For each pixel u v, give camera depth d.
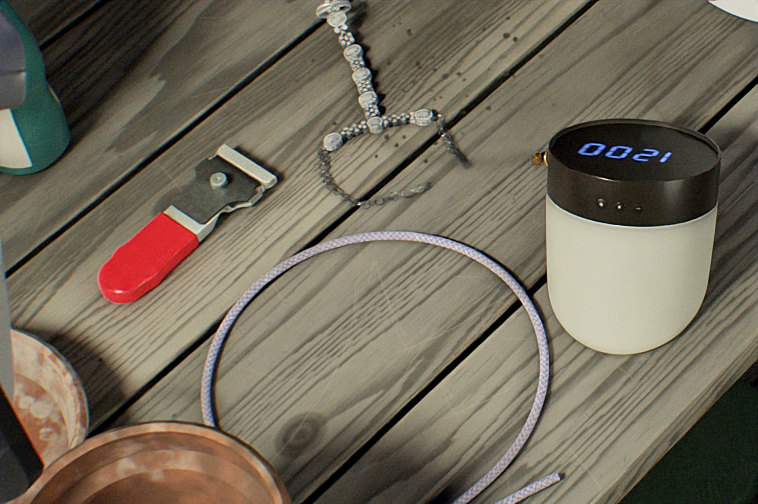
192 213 1.200
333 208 1.214
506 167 1.229
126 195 1.223
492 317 1.166
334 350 1.155
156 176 1.231
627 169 1.127
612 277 1.127
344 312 1.170
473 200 1.215
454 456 1.113
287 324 1.166
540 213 1.209
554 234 1.143
